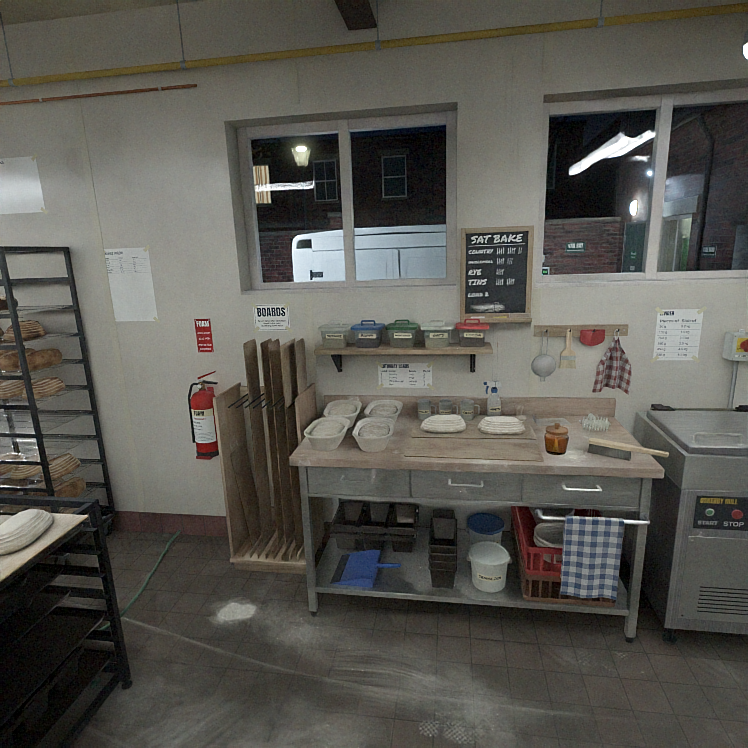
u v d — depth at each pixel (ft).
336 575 8.291
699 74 7.315
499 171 8.046
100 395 10.224
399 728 6.208
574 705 6.433
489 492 7.169
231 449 9.250
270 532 9.947
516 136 7.885
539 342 8.601
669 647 7.297
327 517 10.090
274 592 8.794
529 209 8.114
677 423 7.382
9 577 5.378
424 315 8.796
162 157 8.840
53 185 9.283
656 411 7.936
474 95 7.838
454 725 6.222
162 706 6.632
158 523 10.776
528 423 8.460
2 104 8.958
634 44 7.349
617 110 8.064
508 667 7.051
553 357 8.625
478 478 7.144
